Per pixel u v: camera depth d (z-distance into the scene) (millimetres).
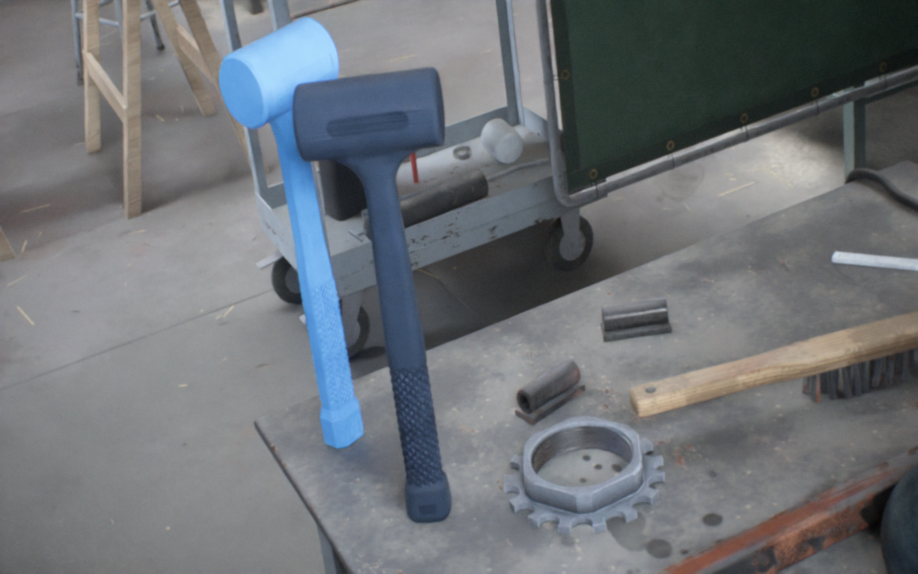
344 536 1141
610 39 2839
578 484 1153
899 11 3138
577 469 1170
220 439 2953
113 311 3508
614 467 1165
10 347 3429
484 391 1290
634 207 3567
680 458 1162
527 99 4272
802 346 1193
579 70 2832
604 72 2858
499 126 3374
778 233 1457
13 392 3244
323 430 1247
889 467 1071
